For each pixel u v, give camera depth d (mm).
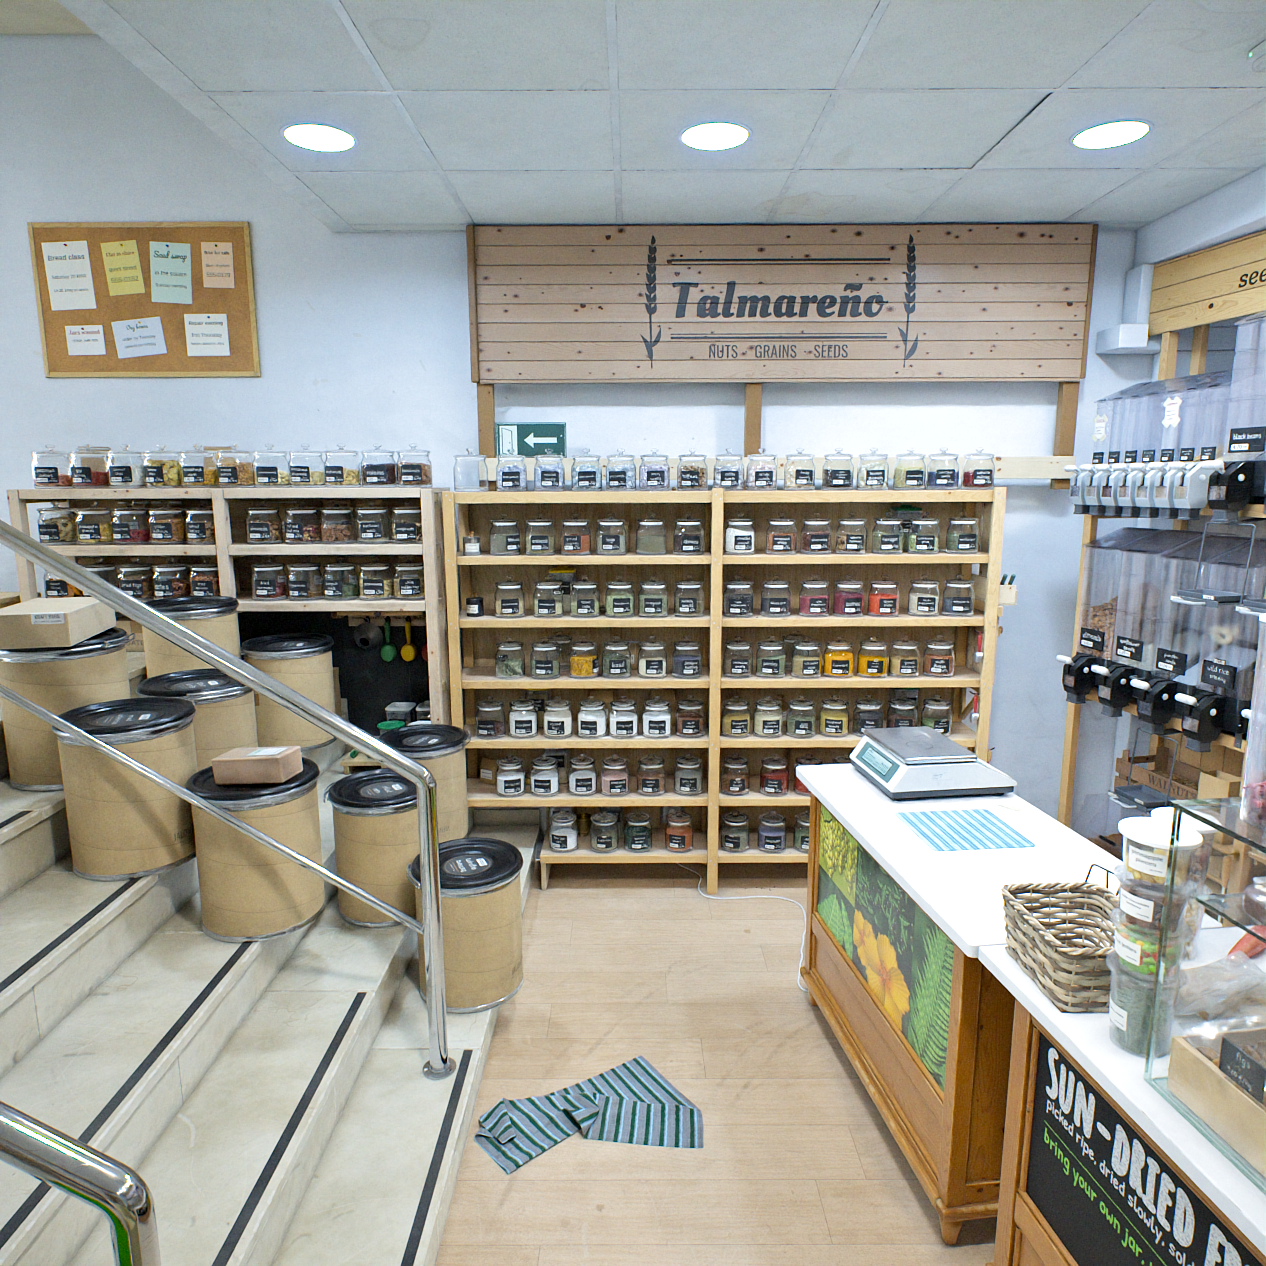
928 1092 2054
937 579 3810
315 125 2504
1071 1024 1500
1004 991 1905
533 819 4025
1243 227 2990
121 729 2230
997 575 3481
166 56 2107
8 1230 1430
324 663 3428
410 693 3924
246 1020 2280
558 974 3125
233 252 3591
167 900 2441
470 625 3542
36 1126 901
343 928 2750
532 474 3634
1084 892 1738
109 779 2248
